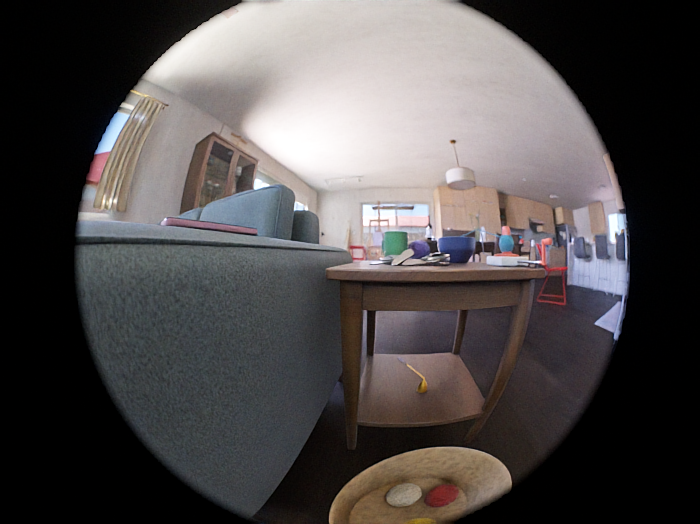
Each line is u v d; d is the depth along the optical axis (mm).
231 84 963
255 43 516
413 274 277
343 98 1609
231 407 112
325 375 387
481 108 1293
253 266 187
